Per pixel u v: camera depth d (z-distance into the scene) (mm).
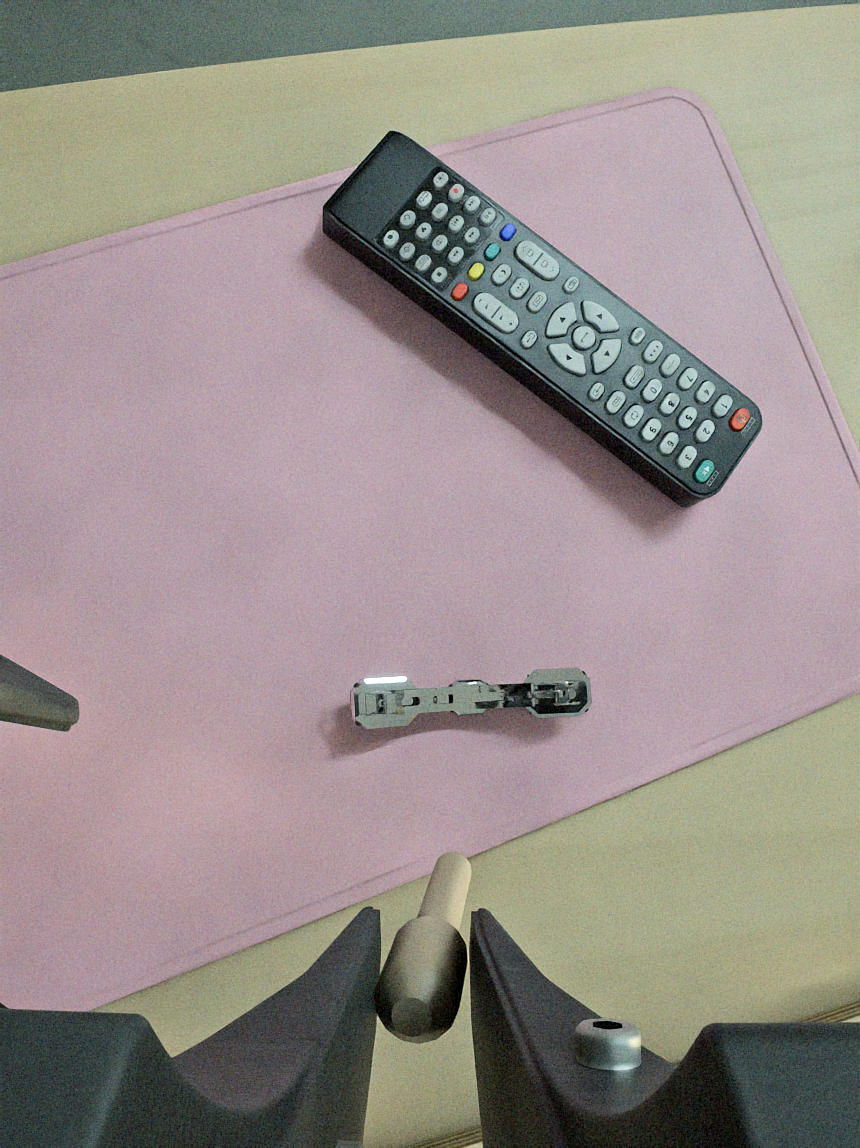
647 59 374
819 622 348
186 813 309
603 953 322
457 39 364
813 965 331
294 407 333
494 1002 102
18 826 301
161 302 331
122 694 311
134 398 325
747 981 327
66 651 311
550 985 100
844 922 335
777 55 383
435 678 326
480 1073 121
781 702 341
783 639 345
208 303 334
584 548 340
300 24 1333
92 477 320
